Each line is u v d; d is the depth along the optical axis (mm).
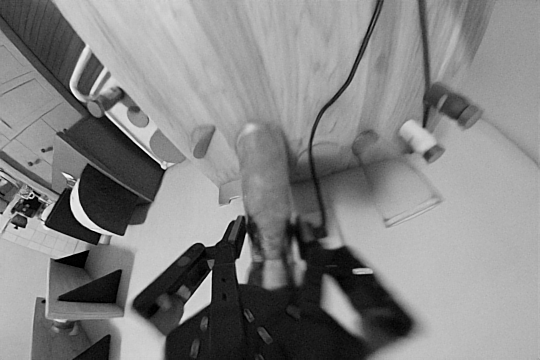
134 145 473
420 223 142
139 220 481
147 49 92
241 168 163
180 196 457
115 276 314
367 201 219
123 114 358
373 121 166
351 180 259
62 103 540
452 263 75
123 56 90
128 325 208
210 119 175
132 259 365
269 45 103
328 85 133
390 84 113
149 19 69
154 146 405
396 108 139
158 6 62
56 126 514
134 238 427
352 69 109
